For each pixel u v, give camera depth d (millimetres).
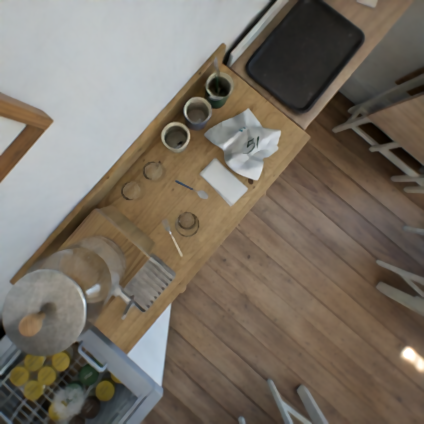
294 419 1602
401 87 1301
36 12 207
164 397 1609
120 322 774
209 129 795
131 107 511
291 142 814
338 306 1650
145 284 759
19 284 400
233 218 797
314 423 1382
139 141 692
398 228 1685
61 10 224
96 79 342
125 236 645
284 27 875
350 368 1623
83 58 292
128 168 790
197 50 593
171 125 720
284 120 818
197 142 813
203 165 808
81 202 680
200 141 813
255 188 803
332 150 1720
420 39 1151
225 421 1600
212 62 711
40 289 396
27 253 630
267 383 1617
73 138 406
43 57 244
